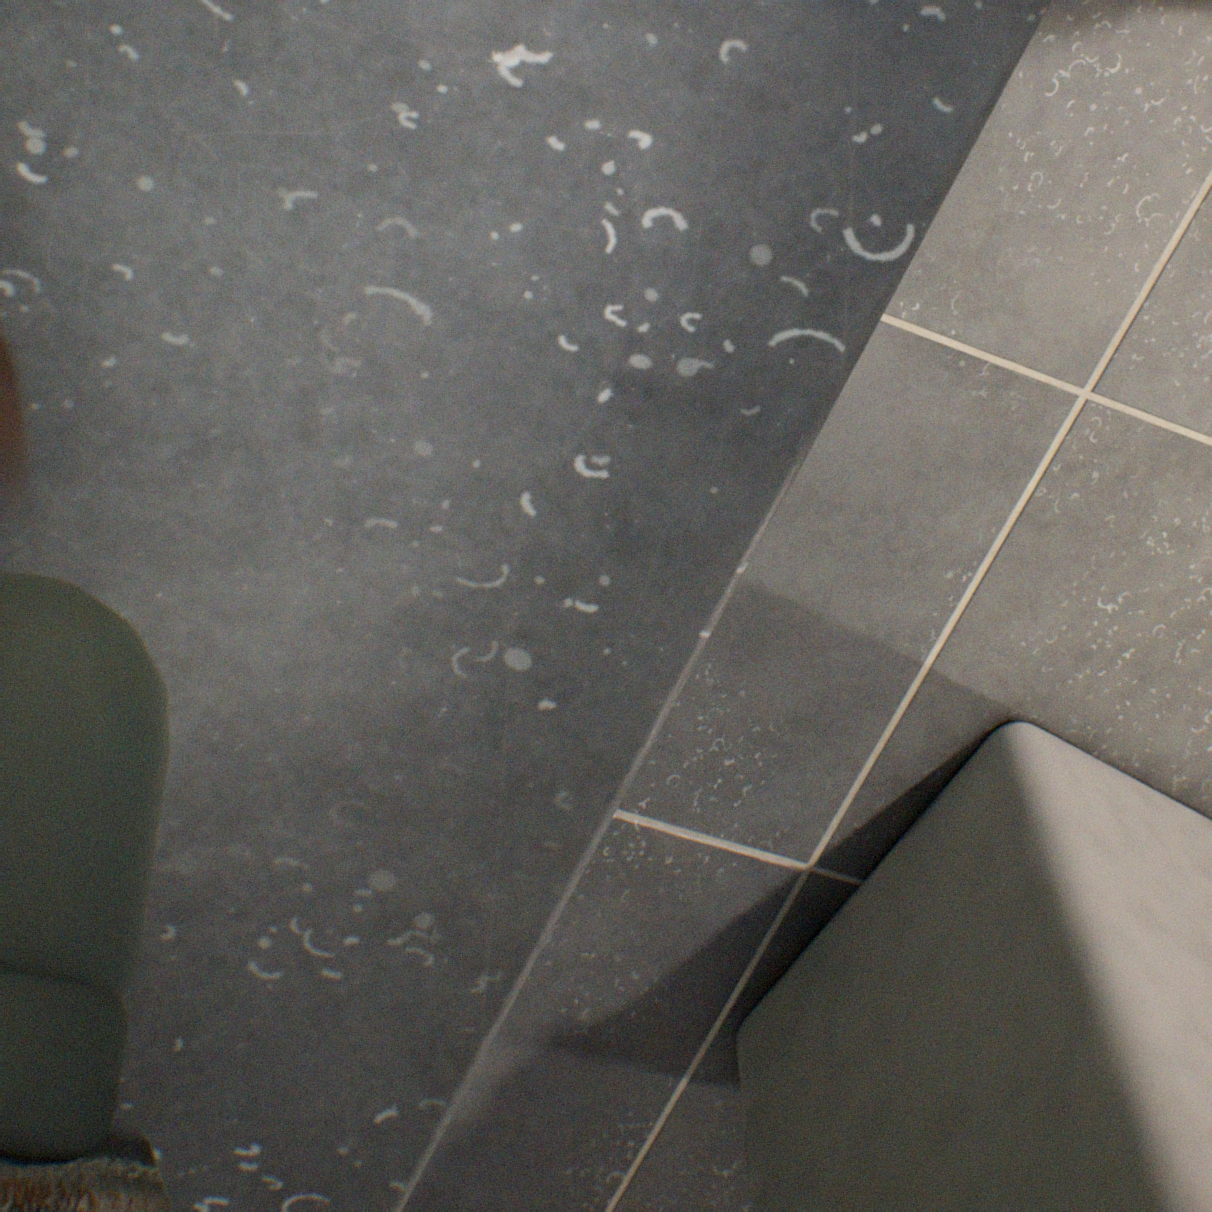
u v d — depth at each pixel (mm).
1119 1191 1195
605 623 374
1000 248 1388
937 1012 1425
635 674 379
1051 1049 1307
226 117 326
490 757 383
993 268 1394
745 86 336
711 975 1613
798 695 1515
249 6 319
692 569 372
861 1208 1384
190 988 395
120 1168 101
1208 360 1446
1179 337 1435
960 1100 1356
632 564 370
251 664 368
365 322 344
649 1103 1658
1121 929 1362
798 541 1461
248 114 326
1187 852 1529
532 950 403
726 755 1528
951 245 1382
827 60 336
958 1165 1324
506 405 353
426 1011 405
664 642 377
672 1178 1695
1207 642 1546
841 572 1476
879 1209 1368
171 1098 405
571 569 369
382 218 337
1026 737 1528
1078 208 1384
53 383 341
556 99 332
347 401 349
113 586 358
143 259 334
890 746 1545
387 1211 425
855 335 357
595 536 366
